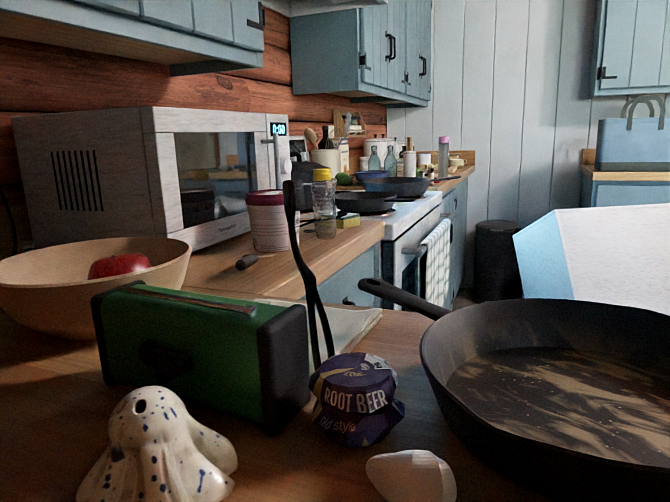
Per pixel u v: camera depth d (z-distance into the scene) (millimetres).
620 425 338
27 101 984
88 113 819
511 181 3184
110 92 1166
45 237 940
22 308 468
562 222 1781
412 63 2680
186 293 410
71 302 464
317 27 1942
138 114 779
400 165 2771
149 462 266
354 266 1093
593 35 2804
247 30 1130
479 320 461
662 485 235
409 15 2554
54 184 894
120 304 398
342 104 2615
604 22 2521
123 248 664
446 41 3131
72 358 487
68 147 857
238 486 300
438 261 1524
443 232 1544
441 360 411
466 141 3234
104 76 1143
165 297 383
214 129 918
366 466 286
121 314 395
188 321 363
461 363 437
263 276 760
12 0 634
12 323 589
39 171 902
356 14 1870
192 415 380
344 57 1929
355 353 370
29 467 321
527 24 2929
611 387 388
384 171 2136
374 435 325
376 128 3227
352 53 1913
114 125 803
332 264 902
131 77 1220
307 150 2273
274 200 886
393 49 2304
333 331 521
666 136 2288
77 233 901
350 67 1929
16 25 833
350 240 1001
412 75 2697
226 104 1623
